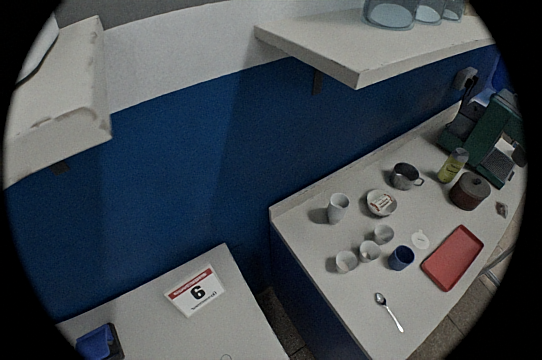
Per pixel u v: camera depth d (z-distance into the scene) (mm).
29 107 85
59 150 85
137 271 593
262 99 455
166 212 512
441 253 625
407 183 760
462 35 326
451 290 553
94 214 411
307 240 687
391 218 722
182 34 307
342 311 548
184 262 688
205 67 355
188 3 285
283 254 781
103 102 104
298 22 350
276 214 729
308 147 648
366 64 231
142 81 318
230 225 692
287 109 510
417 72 713
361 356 522
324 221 728
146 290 599
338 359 730
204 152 463
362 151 856
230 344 509
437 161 884
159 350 498
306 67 462
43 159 83
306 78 481
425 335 487
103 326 498
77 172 344
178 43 312
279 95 472
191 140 428
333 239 685
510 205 712
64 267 445
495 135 708
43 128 77
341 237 688
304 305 827
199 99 385
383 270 612
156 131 379
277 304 1347
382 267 618
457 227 666
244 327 535
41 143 79
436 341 1114
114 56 278
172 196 492
